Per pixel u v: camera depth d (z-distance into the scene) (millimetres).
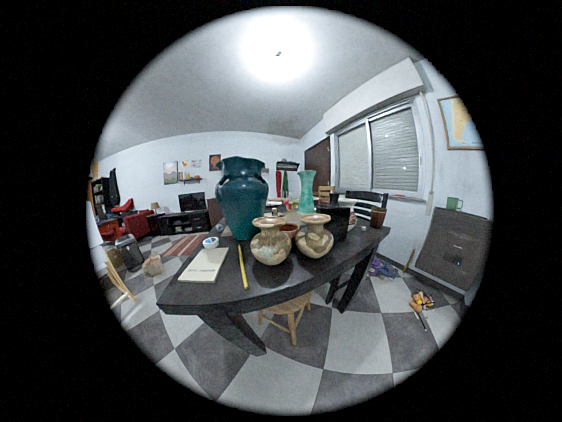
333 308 571
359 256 233
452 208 270
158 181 1401
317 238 186
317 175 2235
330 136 1644
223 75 560
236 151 2155
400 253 790
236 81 710
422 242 568
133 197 1042
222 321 136
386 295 541
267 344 337
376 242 280
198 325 335
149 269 479
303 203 602
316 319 504
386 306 450
